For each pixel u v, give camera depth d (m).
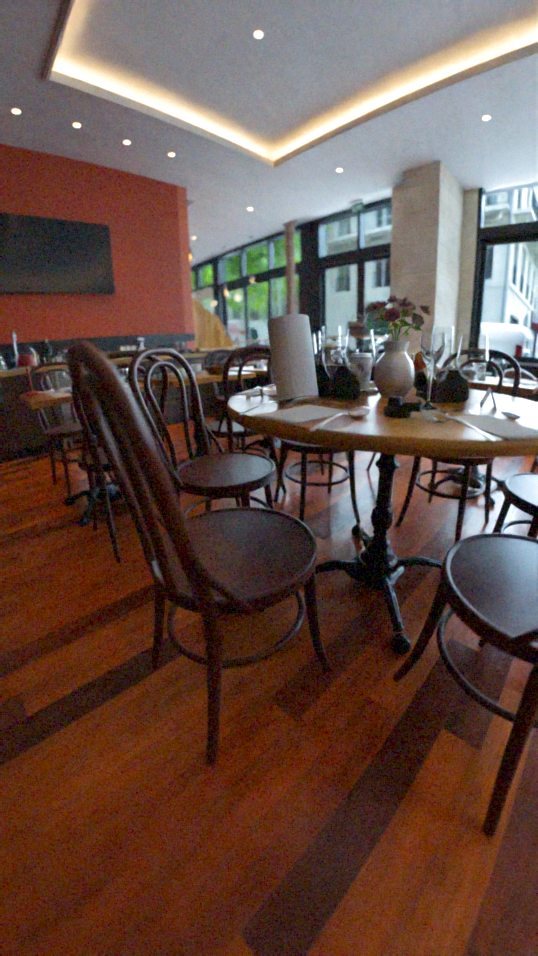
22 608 1.139
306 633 1.081
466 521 1.754
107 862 0.484
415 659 0.817
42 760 0.649
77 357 0.414
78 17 1.506
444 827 0.537
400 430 0.628
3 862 0.455
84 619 1.112
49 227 2.955
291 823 0.566
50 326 3.305
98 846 0.507
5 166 2.527
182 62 2.020
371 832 0.543
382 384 1.020
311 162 3.426
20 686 0.830
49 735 0.709
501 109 2.268
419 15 1.605
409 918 0.411
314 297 6.230
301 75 2.224
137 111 2.342
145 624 1.109
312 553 0.750
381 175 3.678
